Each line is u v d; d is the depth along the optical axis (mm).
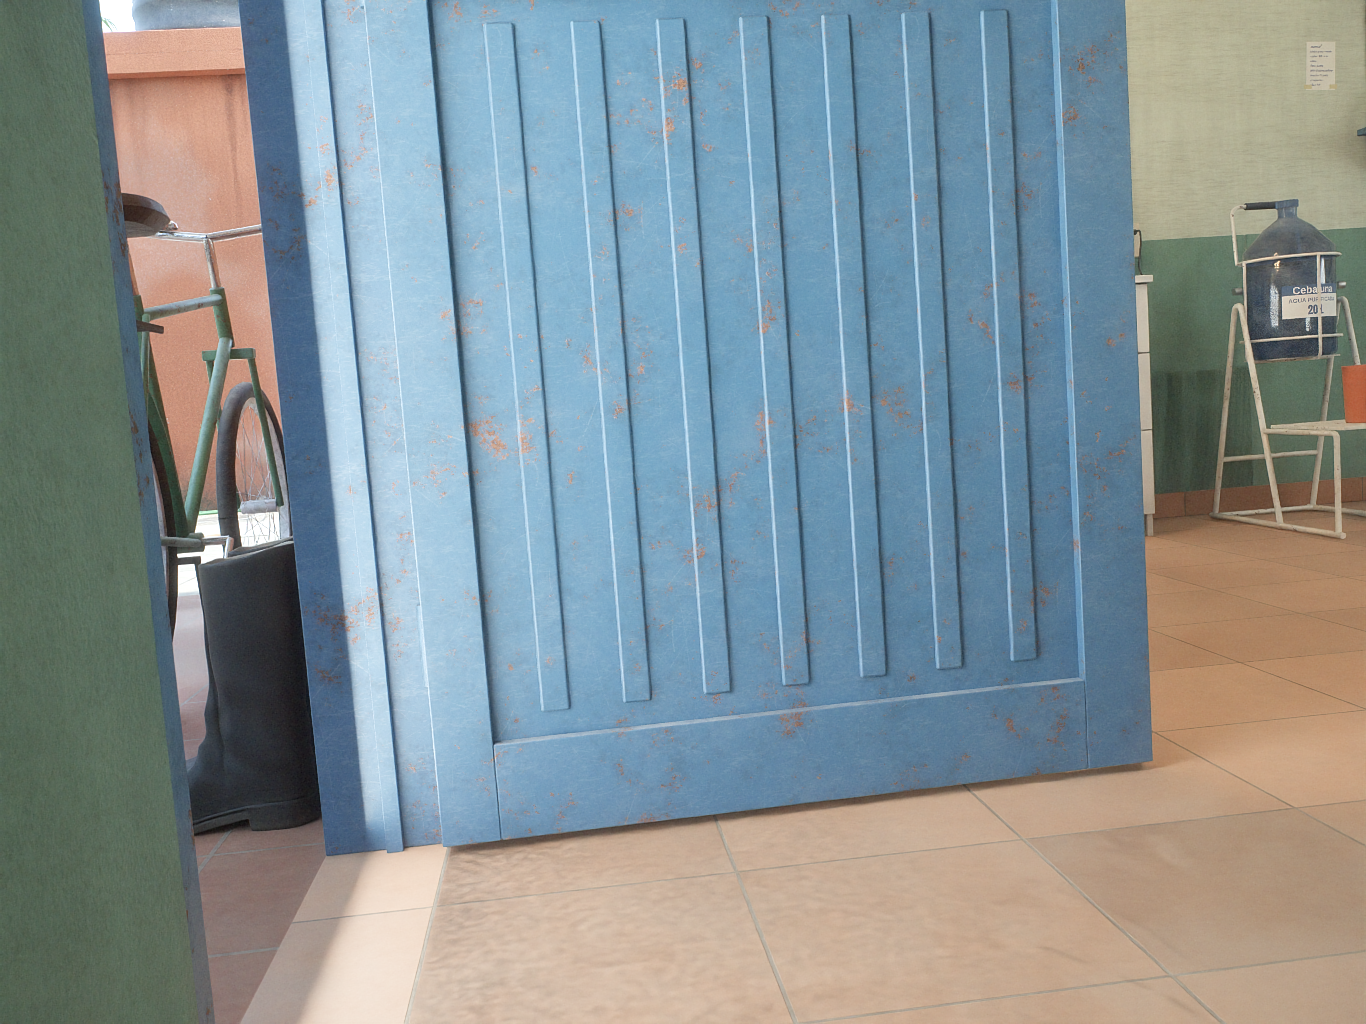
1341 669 1985
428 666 1406
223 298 2905
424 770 1463
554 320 1411
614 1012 1034
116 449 467
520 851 1429
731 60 1416
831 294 1457
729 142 1424
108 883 425
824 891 1253
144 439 507
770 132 1425
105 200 484
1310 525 3691
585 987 1082
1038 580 1527
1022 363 1495
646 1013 1029
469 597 1406
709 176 1424
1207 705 1832
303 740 1583
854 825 1436
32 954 364
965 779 1517
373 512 1430
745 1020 1005
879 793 1502
